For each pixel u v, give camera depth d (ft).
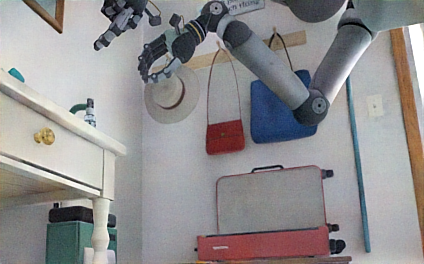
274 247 4.345
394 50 5.605
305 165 5.856
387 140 5.473
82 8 5.501
